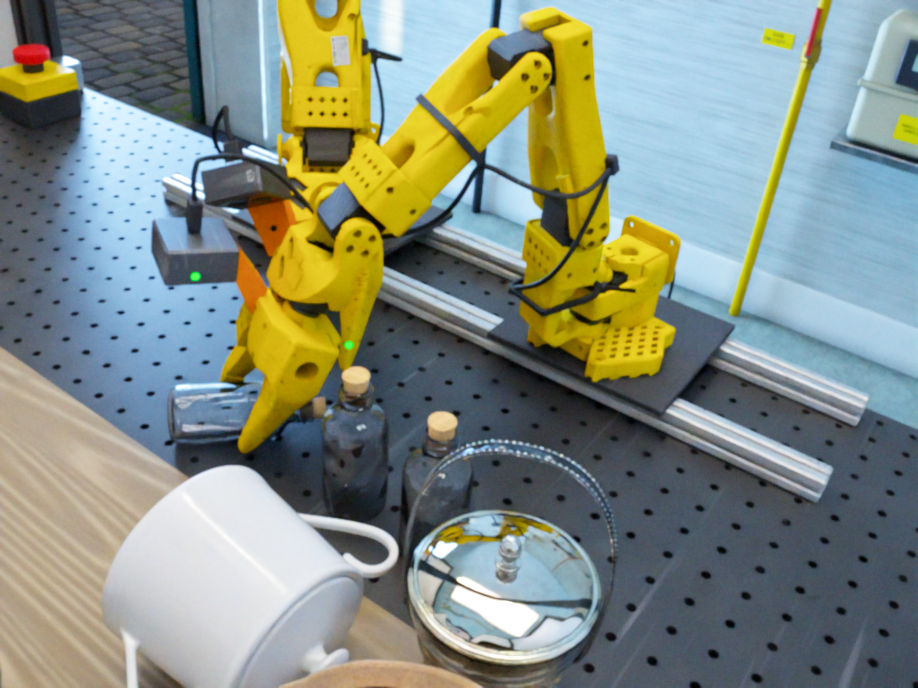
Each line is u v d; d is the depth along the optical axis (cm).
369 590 48.9
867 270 201.2
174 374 63.5
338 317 71.4
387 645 45.9
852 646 48.1
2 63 107.8
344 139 62.1
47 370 62.7
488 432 61.0
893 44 160.8
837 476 60.0
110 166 91.9
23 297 70.2
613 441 61.3
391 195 48.4
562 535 41.0
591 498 56.4
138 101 311.7
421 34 246.1
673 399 61.8
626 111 219.8
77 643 44.2
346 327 58.1
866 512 57.2
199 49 282.2
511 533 39.9
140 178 90.0
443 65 246.3
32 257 75.4
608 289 59.7
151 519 39.0
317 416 58.1
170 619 37.5
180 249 47.8
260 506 40.9
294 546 39.4
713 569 52.1
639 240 65.7
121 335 67.0
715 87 203.8
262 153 92.7
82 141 96.7
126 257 76.6
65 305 69.7
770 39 191.6
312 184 60.6
